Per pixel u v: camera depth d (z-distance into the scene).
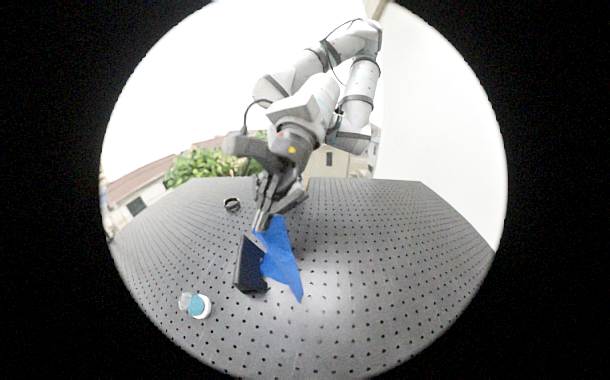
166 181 6.532
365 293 0.123
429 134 0.384
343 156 8.174
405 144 0.641
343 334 0.070
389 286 0.119
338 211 0.332
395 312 0.075
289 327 0.086
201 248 0.202
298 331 0.081
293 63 0.195
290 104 0.138
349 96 0.230
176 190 0.551
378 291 0.119
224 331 0.060
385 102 0.795
